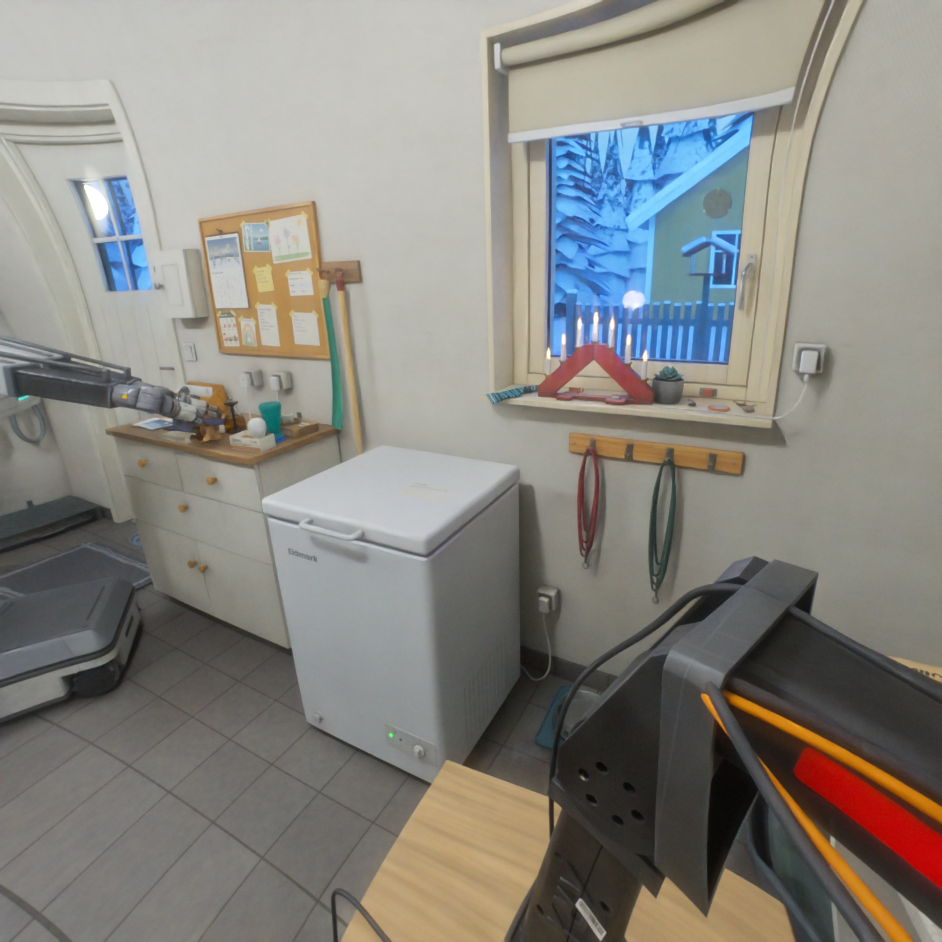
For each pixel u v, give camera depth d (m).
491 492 1.471
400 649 1.360
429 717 1.390
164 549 2.240
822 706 0.169
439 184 1.568
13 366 1.440
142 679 1.949
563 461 1.656
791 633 0.198
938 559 1.257
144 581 2.576
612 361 1.460
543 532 1.775
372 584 1.334
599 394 1.607
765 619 0.188
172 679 1.948
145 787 1.539
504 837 0.553
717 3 1.163
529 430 1.679
